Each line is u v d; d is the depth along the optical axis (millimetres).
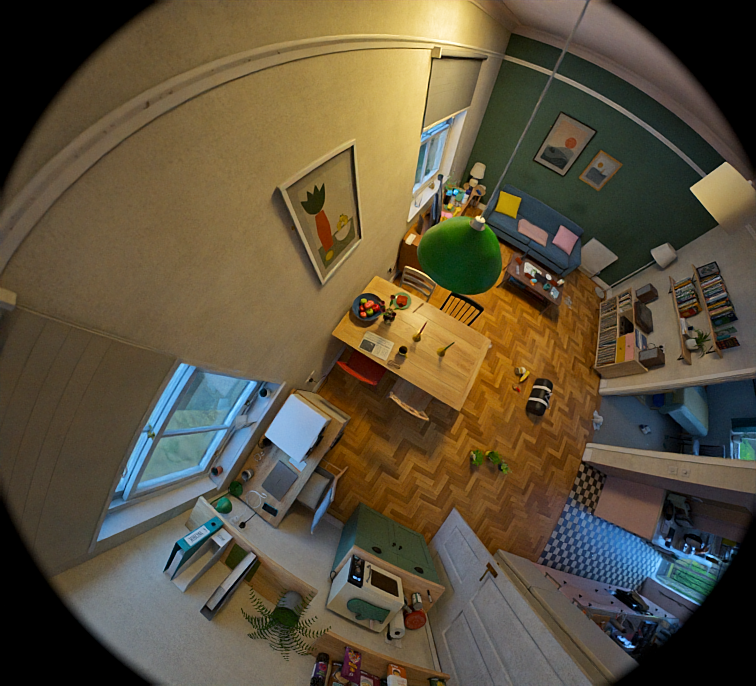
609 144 1349
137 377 434
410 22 402
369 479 2076
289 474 1428
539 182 2392
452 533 1662
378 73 533
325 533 1601
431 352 1775
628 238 2041
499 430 2245
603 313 2584
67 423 245
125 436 431
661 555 1320
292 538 1316
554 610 783
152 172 257
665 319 1608
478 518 1909
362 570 995
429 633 846
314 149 606
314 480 1577
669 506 992
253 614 579
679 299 1359
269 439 1525
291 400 1486
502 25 761
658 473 1058
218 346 746
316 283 1209
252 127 381
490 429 2251
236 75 246
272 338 1092
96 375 308
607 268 2668
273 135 447
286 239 791
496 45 949
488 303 2787
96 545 320
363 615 768
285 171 575
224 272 607
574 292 2927
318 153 634
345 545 1335
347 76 461
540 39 860
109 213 223
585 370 2480
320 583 1013
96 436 330
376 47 422
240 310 772
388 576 1028
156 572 464
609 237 2267
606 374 2257
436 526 1894
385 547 1329
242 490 1364
